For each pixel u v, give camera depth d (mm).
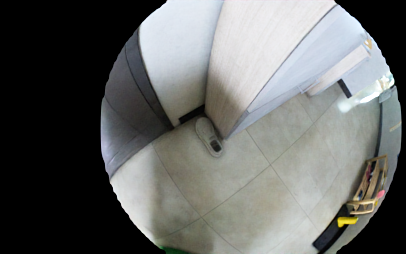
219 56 391
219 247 656
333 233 958
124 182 550
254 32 238
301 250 807
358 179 1297
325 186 1075
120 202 423
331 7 93
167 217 617
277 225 838
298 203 944
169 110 592
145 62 257
